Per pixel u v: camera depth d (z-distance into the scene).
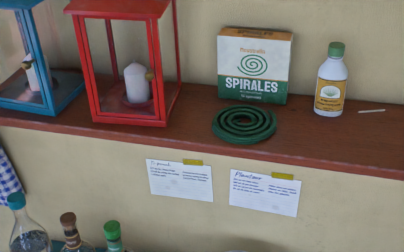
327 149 0.794
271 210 1.117
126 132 0.848
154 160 1.122
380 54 0.854
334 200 1.057
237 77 0.893
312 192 1.060
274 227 1.146
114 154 1.144
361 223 1.073
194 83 0.980
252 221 1.153
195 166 1.101
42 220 1.346
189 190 1.147
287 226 1.134
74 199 1.267
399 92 0.884
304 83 0.920
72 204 1.280
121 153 1.137
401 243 1.076
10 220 1.380
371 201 1.034
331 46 0.806
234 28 0.893
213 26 0.902
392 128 0.835
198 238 1.233
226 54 0.873
